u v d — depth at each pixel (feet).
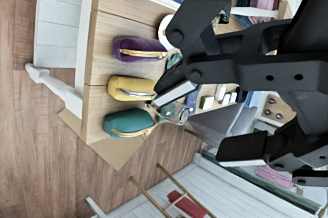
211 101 3.018
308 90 0.192
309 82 0.186
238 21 2.974
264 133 0.392
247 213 7.399
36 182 3.911
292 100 0.237
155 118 2.175
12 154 3.352
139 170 6.802
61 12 2.718
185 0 0.204
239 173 9.129
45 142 3.821
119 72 1.577
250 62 0.209
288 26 0.239
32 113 3.441
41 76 2.542
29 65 2.901
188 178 9.030
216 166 9.506
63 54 2.969
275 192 8.096
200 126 5.899
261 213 7.494
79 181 4.854
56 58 2.905
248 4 2.702
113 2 1.322
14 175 3.485
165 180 8.500
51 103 3.673
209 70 0.259
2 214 3.446
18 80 3.076
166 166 8.286
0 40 2.667
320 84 0.180
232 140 0.455
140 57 1.344
